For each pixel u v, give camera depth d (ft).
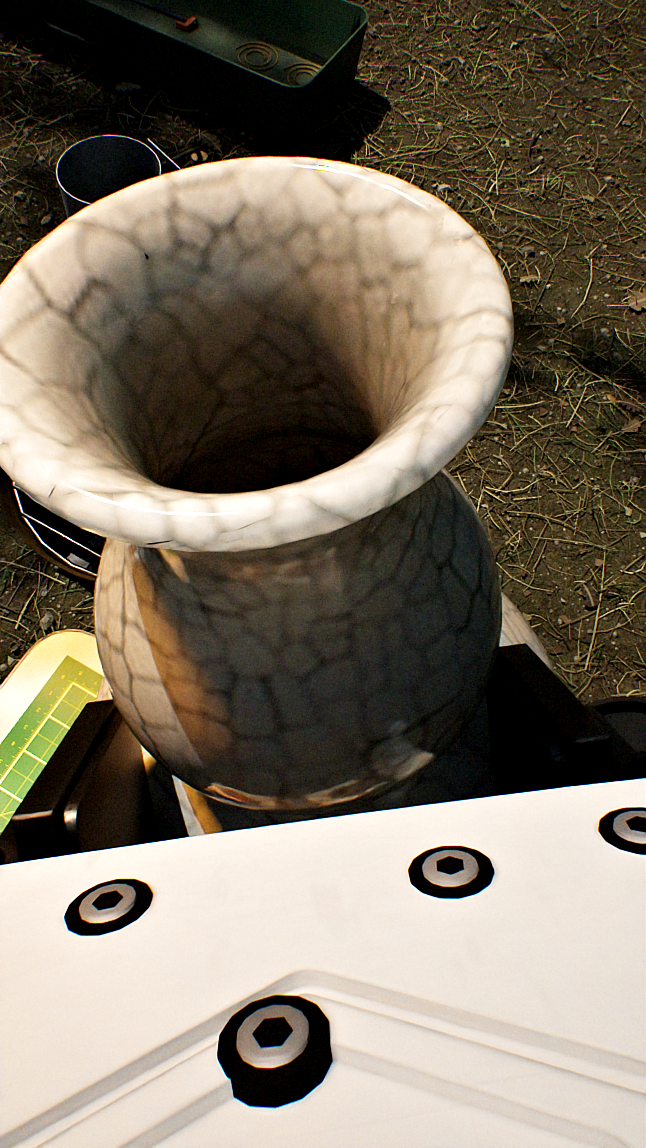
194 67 5.039
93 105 5.282
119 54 5.270
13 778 1.642
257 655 0.306
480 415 0.223
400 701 0.327
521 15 6.053
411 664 0.324
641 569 4.033
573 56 5.872
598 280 4.902
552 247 4.999
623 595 3.938
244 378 0.336
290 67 5.536
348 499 0.209
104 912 0.181
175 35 5.602
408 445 0.214
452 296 0.256
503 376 0.232
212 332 0.314
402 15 5.951
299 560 0.269
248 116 5.155
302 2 5.361
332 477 0.212
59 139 5.115
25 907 0.191
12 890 0.199
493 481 4.214
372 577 0.298
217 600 0.292
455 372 0.233
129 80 5.416
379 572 0.299
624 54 5.930
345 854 0.194
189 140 5.187
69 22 5.255
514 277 4.867
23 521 2.711
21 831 0.321
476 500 4.155
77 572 2.516
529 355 4.605
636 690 3.746
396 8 5.985
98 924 0.179
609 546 4.087
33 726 1.690
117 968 0.165
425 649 0.326
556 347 4.643
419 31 5.879
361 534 0.275
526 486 4.214
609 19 6.110
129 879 0.195
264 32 5.647
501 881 0.176
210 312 0.310
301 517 0.207
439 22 5.944
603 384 4.547
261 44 5.615
